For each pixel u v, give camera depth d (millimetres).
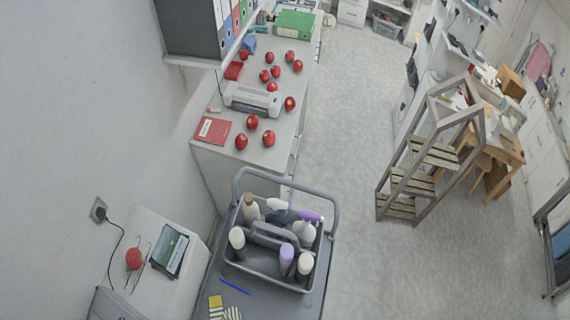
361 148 2280
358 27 3444
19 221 331
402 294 1591
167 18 732
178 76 1017
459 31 1262
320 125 2423
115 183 736
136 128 807
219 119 1291
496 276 1512
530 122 1905
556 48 1300
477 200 1942
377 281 1661
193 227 1487
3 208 274
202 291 850
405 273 1670
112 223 722
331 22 3347
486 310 1381
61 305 481
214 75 1378
